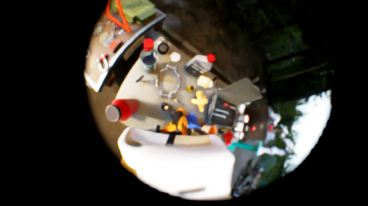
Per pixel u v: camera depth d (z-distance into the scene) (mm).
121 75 621
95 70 146
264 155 3397
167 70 438
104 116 295
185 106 458
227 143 532
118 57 306
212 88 646
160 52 343
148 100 323
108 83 248
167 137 105
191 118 429
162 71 415
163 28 1075
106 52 221
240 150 1781
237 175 1336
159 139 91
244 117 727
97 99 271
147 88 336
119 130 397
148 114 301
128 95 253
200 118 501
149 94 336
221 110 601
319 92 2429
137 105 249
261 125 1178
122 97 226
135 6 319
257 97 641
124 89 244
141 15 380
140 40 493
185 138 120
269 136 982
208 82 557
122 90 234
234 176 1247
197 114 496
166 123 350
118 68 596
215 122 539
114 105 89
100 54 179
